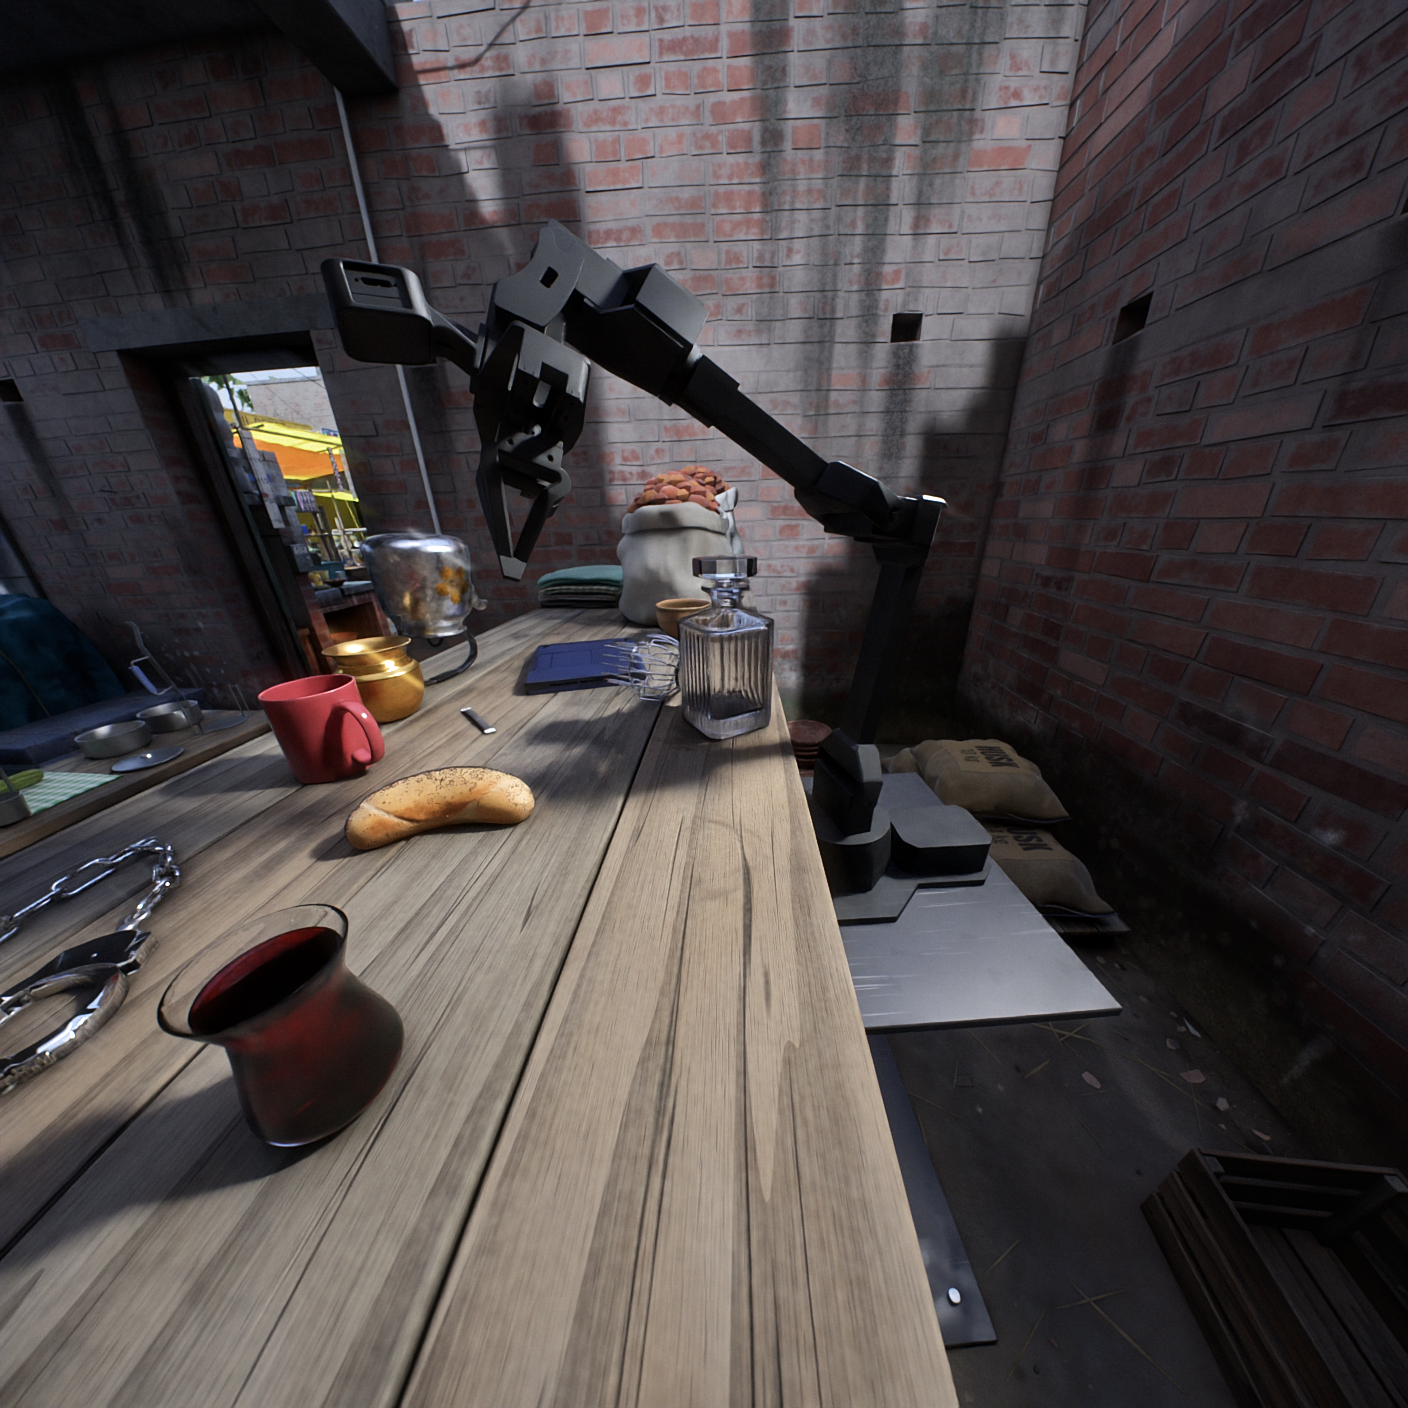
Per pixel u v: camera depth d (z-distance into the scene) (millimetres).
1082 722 1528
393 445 2054
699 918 294
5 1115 191
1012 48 1455
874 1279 149
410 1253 155
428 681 733
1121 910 1363
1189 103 1099
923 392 1887
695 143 1595
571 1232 161
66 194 1698
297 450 5503
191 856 358
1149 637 1271
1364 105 771
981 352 1818
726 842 363
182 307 1852
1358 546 822
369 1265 152
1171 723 1210
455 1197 170
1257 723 1001
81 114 1592
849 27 1452
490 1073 210
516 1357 135
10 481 2180
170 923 294
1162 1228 766
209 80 1555
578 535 2186
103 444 2093
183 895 317
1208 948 1101
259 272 1798
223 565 2407
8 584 2382
